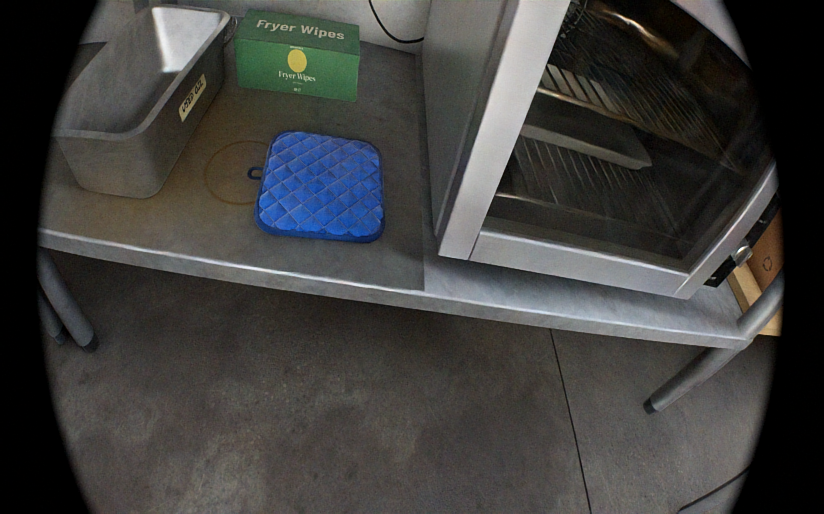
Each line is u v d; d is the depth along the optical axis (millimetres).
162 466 512
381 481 588
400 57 800
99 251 380
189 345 631
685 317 541
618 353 866
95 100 413
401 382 694
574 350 839
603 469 684
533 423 710
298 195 469
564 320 485
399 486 590
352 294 439
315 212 460
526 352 803
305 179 489
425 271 463
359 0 788
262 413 601
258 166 499
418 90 730
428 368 724
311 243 445
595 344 865
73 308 497
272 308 716
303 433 600
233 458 550
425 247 487
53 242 366
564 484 652
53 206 375
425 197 546
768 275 745
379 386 679
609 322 493
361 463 596
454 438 657
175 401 571
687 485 698
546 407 737
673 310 543
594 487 660
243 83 594
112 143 345
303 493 549
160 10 515
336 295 440
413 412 667
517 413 714
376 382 682
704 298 585
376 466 599
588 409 756
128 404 544
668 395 722
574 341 854
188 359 616
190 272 407
